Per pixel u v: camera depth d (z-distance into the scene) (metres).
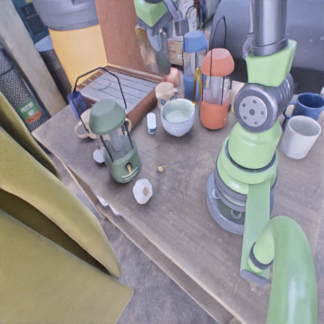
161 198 0.549
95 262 0.418
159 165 0.628
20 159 0.191
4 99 0.175
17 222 0.219
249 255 0.267
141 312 1.041
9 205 0.222
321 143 0.579
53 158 1.983
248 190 0.363
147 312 1.037
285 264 0.122
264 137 0.307
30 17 3.707
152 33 0.400
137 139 0.728
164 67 0.533
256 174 0.344
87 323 0.392
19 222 0.222
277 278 0.120
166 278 1.125
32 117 1.762
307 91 0.930
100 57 1.230
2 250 0.204
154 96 0.827
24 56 1.560
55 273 0.276
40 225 0.263
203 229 0.474
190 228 0.481
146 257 1.217
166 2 0.349
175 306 1.033
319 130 0.508
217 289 0.392
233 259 0.421
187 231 0.477
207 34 1.358
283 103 0.269
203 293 0.897
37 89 1.716
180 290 1.076
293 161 0.554
